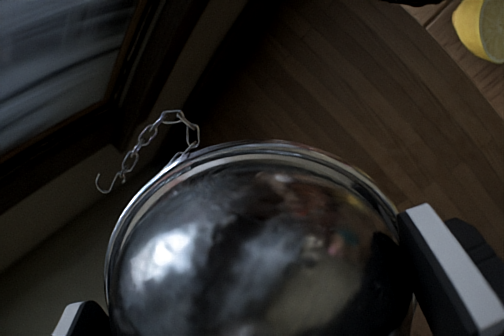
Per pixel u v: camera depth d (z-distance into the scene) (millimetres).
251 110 1280
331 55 1025
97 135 795
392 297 66
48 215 961
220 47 1007
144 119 968
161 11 629
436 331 63
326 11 964
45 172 711
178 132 1339
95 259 1152
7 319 895
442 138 956
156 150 1371
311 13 990
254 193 71
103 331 85
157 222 74
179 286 62
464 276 52
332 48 1012
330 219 68
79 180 967
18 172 630
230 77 1258
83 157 823
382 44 926
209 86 1182
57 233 1126
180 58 874
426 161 1017
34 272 1019
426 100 932
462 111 886
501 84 292
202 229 67
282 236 64
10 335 875
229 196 71
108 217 1253
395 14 864
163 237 69
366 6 896
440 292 55
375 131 1066
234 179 76
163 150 1375
